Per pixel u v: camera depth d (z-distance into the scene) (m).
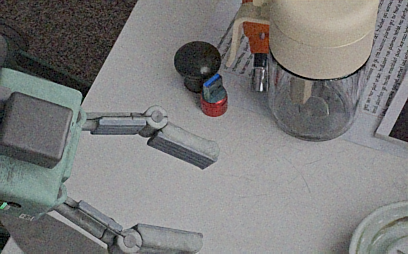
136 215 0.656
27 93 0.509
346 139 0.692
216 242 0.639
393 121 0.693
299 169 0.676
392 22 0.769
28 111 0.484
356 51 0.615
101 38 1.811
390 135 0.684
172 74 0.742
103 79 0.741
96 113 0.543
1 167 0.492
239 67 0.743
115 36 1.813
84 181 0.677
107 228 0.520
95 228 0.523
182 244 0.534
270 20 0.630
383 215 0.624
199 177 0.675
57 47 1.799
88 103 0.725
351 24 0.593
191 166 0.682
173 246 0.533
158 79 0.739
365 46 0.620
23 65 1.351
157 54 0.757
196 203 0.661
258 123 0.706
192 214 0.655
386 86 0.724
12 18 1.857
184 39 0.767
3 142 0.475
